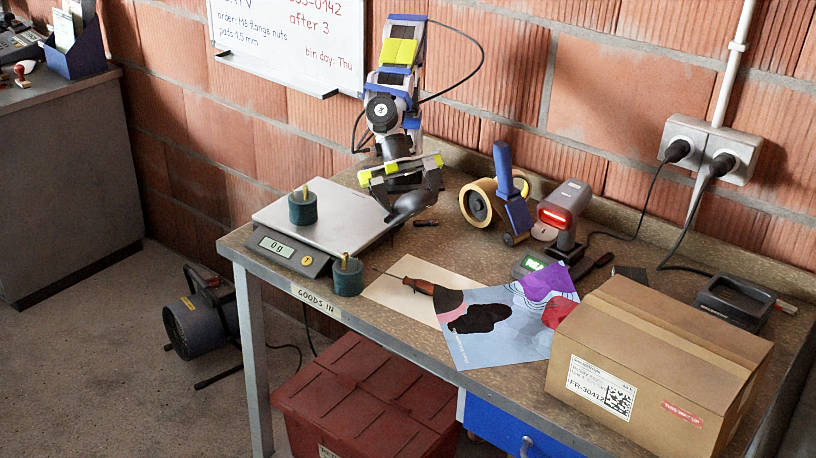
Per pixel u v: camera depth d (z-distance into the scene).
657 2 1.504
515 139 1.843
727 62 1.472
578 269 1.567
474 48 1.809
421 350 1.376
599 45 1.615
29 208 2.627
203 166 2.705
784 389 1.680
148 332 2.688
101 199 2.843
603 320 1.233
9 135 2.482
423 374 1.952
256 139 2.458
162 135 2.783
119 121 2.786
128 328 2.703
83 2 2.613
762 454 1.782
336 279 1.484
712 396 1.109
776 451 1.756
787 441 1.706
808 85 1.401
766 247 1.574
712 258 1.606
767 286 1.559
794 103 1.429
